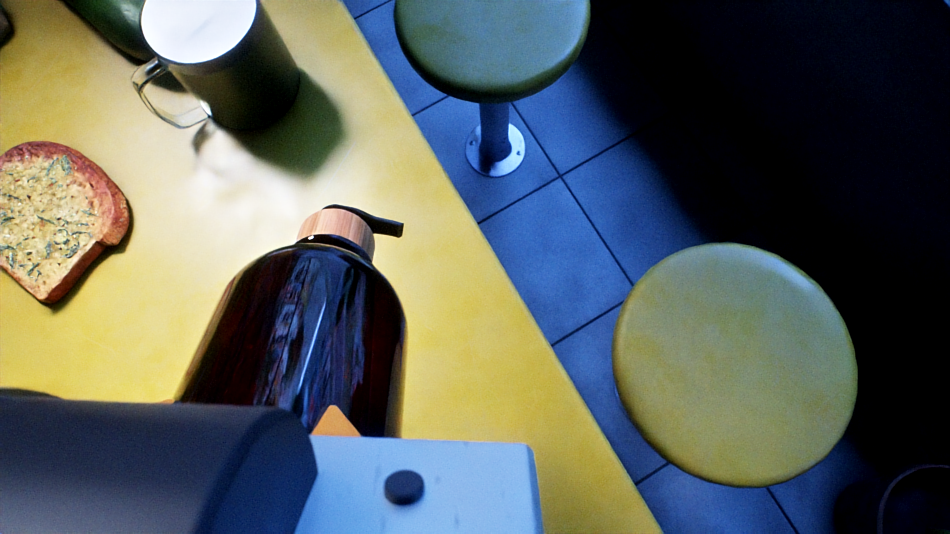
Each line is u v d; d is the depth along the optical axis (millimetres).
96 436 60
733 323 731
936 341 1095
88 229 451
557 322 1191
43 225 456
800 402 702
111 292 451
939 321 1065
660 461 1112
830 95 1032
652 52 1351
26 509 52
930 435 1107
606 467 403
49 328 445
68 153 469
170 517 52
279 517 72
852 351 714
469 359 427
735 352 723
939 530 898
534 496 88
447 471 91
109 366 435
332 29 507
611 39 1364
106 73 504
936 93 855
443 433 413
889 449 1103
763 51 1124
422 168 469
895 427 1113
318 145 478
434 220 457
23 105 498
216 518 54
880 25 881
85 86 501
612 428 1131
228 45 397
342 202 464
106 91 499
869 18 892
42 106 497
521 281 1216
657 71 1337
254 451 63
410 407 419
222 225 462
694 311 736
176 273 453
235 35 399
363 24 1400
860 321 1169
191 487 55
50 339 442
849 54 955
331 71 496
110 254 459
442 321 435
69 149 473
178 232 462
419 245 452
